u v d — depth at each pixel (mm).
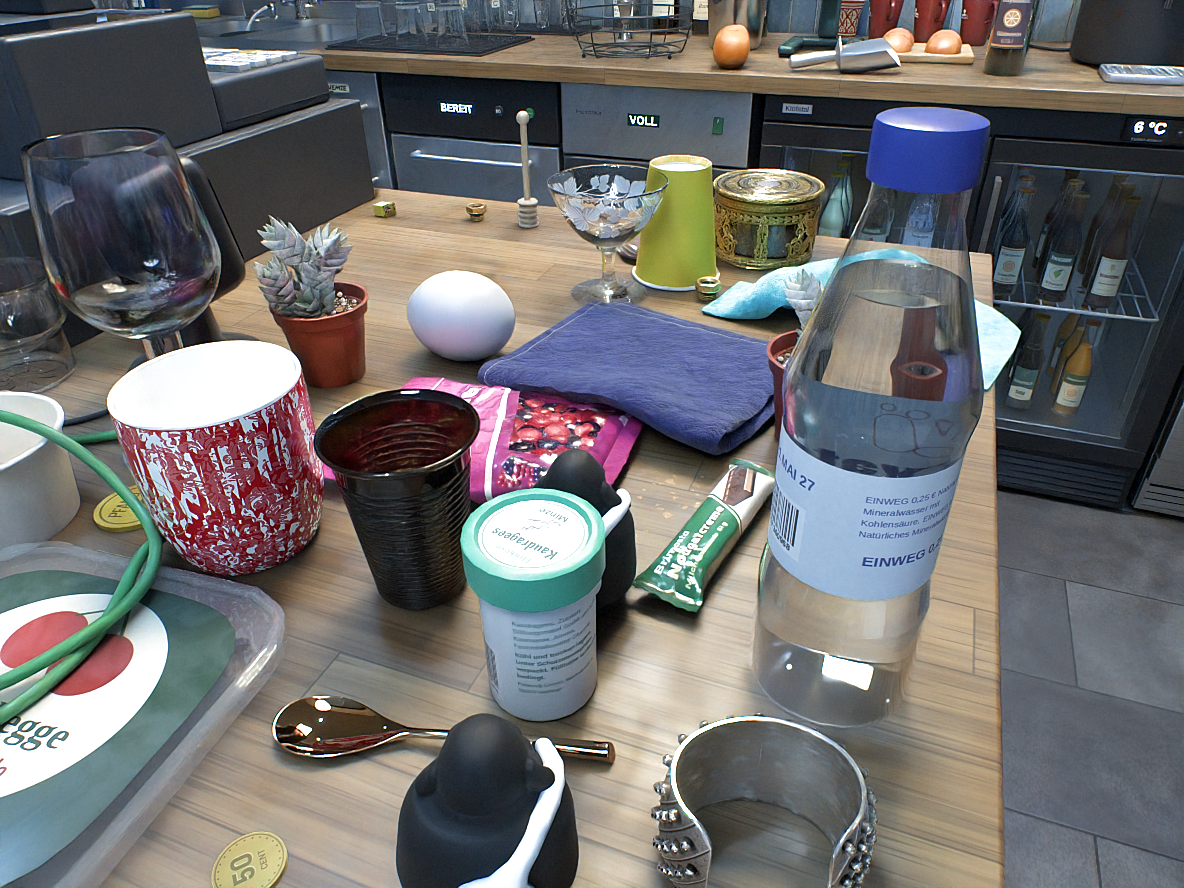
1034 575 1736
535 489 328
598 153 1919
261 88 784
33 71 586
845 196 1972
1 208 574
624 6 2104
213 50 849
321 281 546
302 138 812
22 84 581
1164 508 1877
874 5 1983
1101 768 1350
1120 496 1880
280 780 313
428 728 323
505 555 298
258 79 778
